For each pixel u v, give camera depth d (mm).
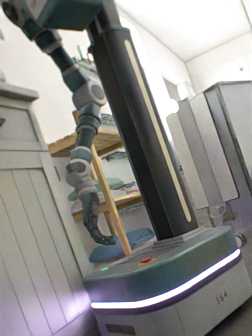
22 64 1763
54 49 1089
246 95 1894
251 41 5159
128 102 997
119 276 812
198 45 5045
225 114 1759
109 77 1024
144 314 787
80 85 1146
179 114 1841
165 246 1036
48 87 1919
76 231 1079
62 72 1118
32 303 847
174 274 789
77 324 958
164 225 1035
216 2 3992
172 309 780
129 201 1925
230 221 1856
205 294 837
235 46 5238
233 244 957
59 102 1975
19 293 820
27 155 982
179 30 4384
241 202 1853
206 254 870
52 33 1067
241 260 973
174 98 4609
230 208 1851
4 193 871
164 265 781
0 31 1379
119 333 882
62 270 980
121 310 836
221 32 4866
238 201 1866
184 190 1041
